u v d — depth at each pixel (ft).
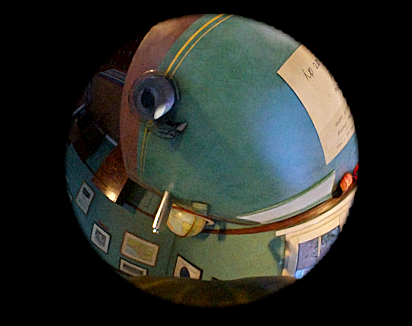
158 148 0.560
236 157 0.515
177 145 0.520
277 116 0.317
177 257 3.146
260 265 1.021
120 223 3.052
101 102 2.522
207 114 0.376
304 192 0.645
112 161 2.955
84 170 2.307
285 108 0.281
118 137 4.592
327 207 0.667
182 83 0.288
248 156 0.496
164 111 0.319
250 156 0.493
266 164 0.512
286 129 0.343
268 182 0.627
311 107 0.221
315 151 0.360
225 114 0.364
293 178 0.556
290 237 1.198
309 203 0.848
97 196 2.642
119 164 3.181
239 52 0.174
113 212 3.071
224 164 0.567
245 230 1.972
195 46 0.170
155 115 0.325
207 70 0.245
